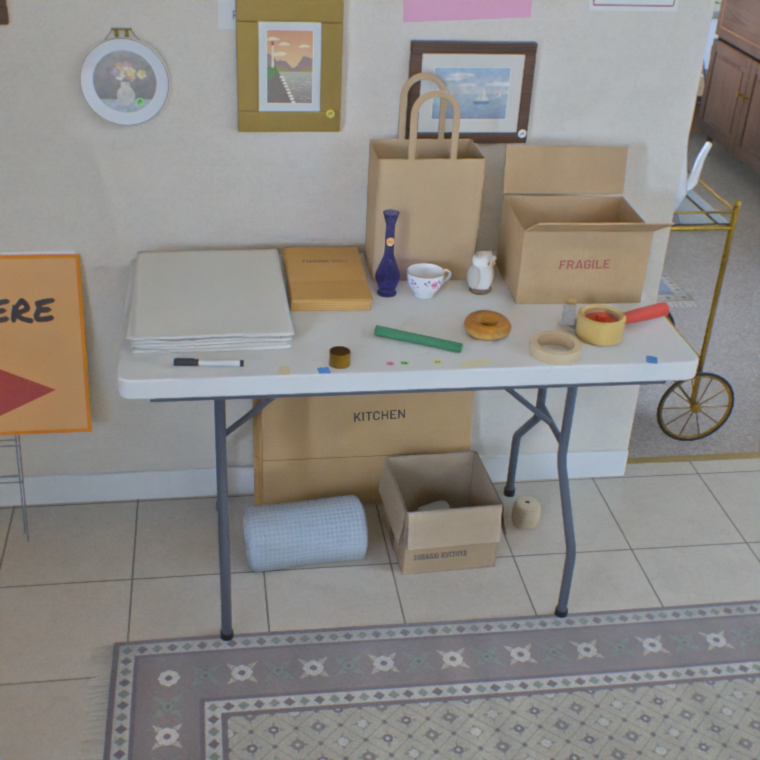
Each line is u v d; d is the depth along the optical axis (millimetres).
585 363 2279
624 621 2676
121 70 2436
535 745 2326
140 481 2995
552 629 2639
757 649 2613
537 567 2849
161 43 2432
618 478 3223
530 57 2548
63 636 2552
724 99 5609
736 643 2628
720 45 5631
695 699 2463
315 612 2661
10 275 2632
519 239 2467
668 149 2742
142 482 2998
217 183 2613
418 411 2974
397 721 2365
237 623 2615
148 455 2971
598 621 2672
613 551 2922
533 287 2495
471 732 2348
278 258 2594
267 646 2545
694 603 2756
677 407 3348
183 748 2276
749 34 5334
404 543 2744
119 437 2929
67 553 2811
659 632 2648
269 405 2901
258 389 2184
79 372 2728
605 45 2583
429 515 2706
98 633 2565
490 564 2836
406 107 2588
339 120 2549
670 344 2372
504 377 2256
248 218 2669
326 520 2780
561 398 3078
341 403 2931
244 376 2167
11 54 2398
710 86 5772
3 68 2410
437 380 2235
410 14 2479
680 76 2650
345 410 2940
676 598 2769
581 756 2306
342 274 2544
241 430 2974
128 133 2522
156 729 2316
